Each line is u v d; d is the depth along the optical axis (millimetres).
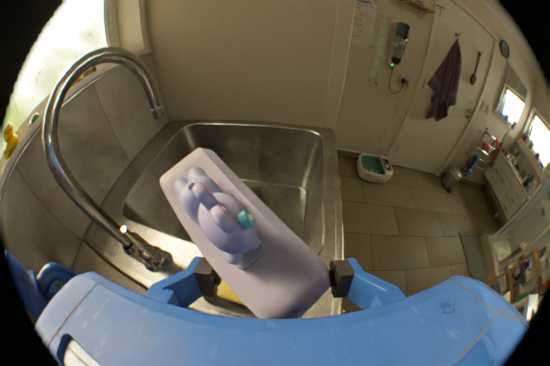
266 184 737
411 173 1739
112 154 353
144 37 309
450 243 1129
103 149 315
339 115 1510
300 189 723
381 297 58
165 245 283
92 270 206
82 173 249
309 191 651
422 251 1122
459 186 1632
